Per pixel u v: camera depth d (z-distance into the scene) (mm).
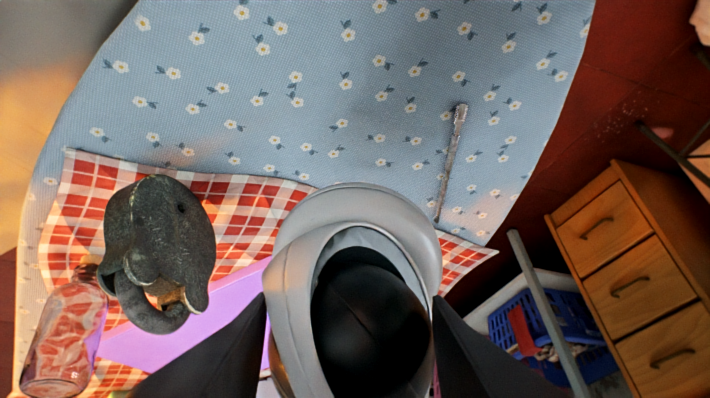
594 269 1722
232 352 151
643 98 1536
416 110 325
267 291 195
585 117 1568
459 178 382
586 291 1731
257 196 370
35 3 308
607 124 1603
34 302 447
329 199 238
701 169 1716
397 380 180
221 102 303
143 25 263
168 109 304
